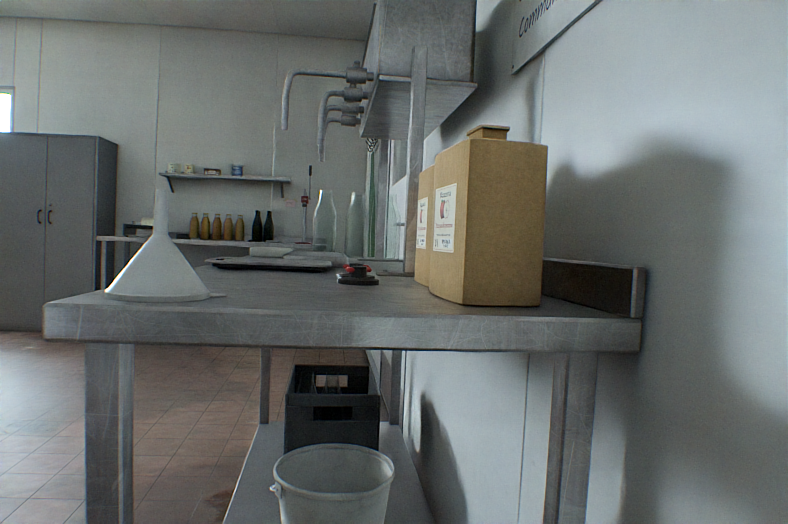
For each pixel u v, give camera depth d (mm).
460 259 669
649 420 589
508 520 1015
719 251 492
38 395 2967
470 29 1175
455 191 690
